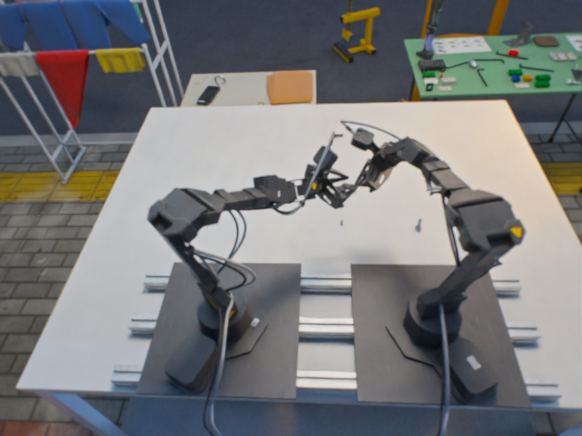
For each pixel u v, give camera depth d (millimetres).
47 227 2615
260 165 1558
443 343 879
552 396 924
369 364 983
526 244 1245
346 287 1147
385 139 1618
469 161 1505
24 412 1856
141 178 1549
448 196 774
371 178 1006
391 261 1233
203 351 973
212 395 957
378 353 1000
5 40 2276
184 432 1544
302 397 987
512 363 965
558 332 1057
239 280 1164
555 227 1281
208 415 1580
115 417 1818
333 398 981
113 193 1503
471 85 2069
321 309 1140
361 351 1006
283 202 947
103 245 1340
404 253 1249
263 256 1273
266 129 1707
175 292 1150
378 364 982
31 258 2450
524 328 1032
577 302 1109
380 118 1712
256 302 1103
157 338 1060
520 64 2157
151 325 1093
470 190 747
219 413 1582
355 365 1031
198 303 1028
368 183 1001
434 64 2156
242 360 1008
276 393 951
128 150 3089
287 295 1122
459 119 1676
